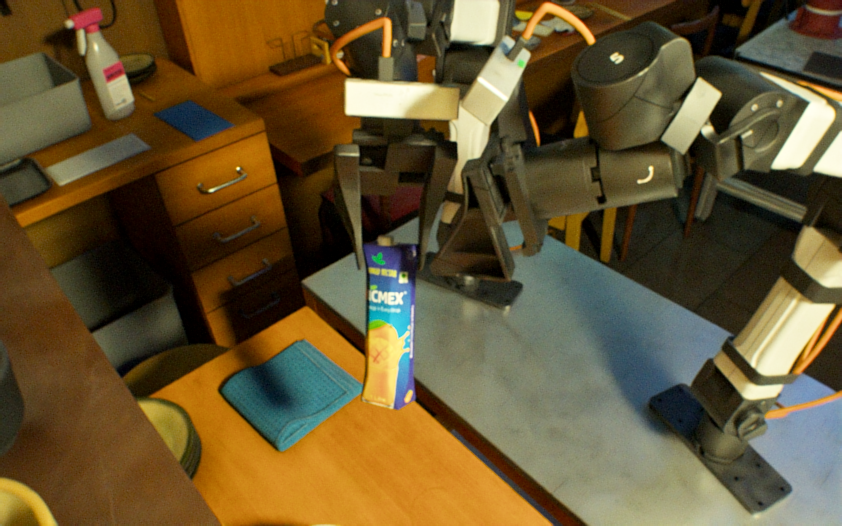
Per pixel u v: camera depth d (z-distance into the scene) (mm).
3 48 1576
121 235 2035
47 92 1383
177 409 783
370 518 729
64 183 1317
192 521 221
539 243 481
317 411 840
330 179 2020
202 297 1657
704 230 2554
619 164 433
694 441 804
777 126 420
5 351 232
